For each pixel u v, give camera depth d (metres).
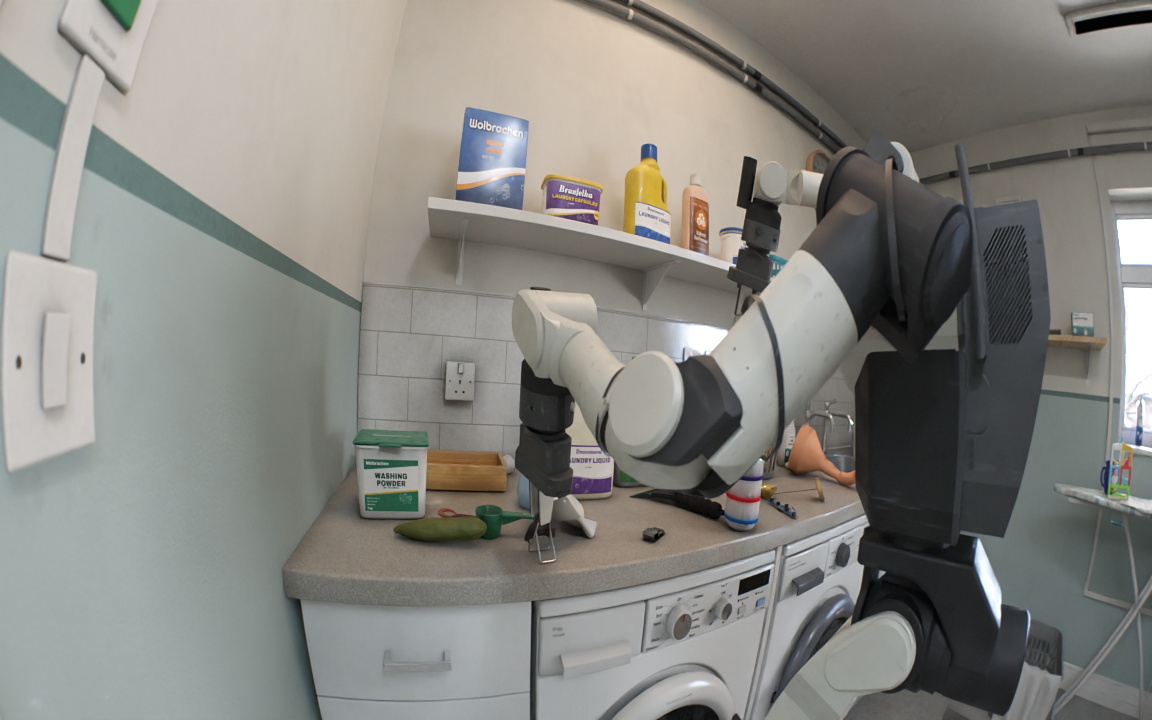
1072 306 0.792
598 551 0.674
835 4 1.120
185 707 0.156
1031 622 0.869
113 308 0.117
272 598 0.387
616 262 1.245
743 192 0.785
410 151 1.015
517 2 1.099
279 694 0.355
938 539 0.304
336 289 0.729
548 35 1.148
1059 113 0.663
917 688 0.310
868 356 0.375
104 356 0.110
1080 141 0.568
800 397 0.291
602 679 0.656
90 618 0.072
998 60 0.786
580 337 0.473
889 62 1.260
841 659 0.395
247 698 0.269
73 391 0.077
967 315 0.272
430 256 1.061
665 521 0.831
